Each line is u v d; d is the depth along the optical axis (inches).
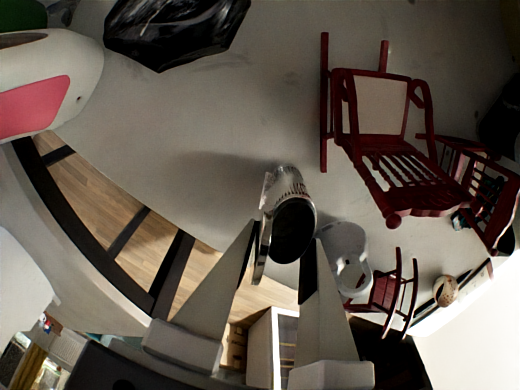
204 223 6.46
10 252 5.46
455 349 25.61
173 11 2.65
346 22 3.80
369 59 4.20
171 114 4.91
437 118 4.76
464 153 3.84
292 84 4.61
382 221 6.46
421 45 3.82
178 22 2.77
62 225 6.27
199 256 46.67
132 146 5.27
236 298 54.38
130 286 8.62
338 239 5.69
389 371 61.09
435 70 4.10
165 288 10.81
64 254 6.05
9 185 4.55
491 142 4.19
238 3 2.86
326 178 5.74
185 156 5.45
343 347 2.46
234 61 4.35
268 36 4.06
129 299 8.22
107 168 5.56
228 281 3.00
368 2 3.46
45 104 2.86
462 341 25.36
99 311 8.09
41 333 72.90
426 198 2.24
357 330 67.86
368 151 3.44
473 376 17.34
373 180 2.62
